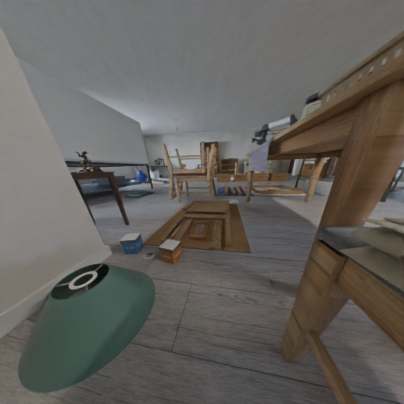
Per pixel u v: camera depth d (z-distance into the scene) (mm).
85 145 1508
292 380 262
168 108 3326
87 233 563
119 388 258
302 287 220
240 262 590
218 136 5619
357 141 252
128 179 4885
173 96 2784
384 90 210
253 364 284
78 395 251
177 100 2951
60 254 471
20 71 372
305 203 1472
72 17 1309
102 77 2158
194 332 343
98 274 483
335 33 1547
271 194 1904
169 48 1676
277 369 276
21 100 375
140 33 1481
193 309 399
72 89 1372
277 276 509
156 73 2104
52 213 447
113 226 1012
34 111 401
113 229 961
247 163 5602
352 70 274
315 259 189
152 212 1317
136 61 1861
